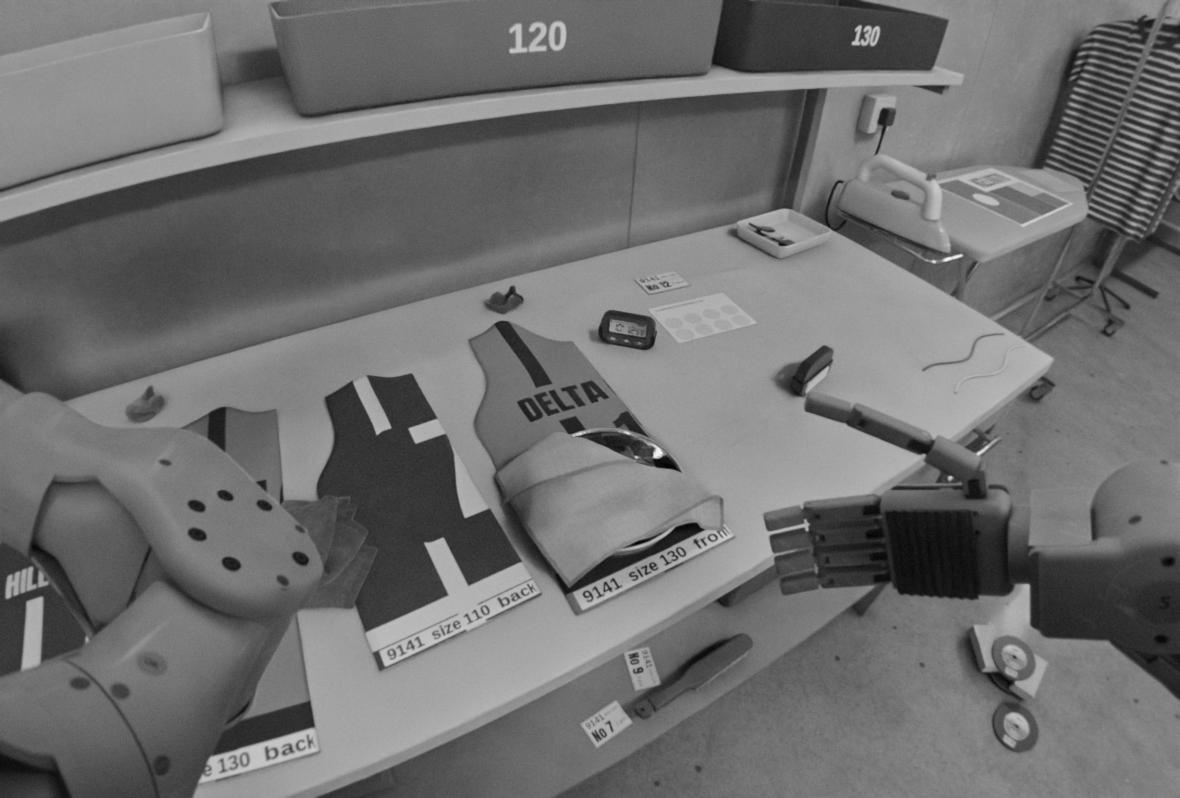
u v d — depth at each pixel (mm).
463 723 430
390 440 676
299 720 415
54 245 618
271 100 521
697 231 1201
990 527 323
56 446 261
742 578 558
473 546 564
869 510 385
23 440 249
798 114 1158
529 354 819
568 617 508
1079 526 276
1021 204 1348
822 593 1221
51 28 497
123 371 755
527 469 606
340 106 464
